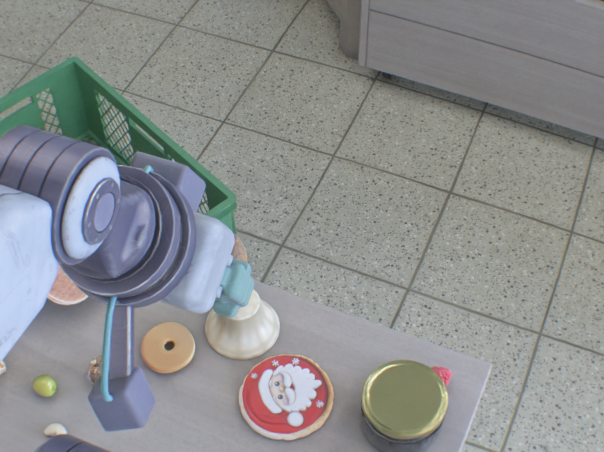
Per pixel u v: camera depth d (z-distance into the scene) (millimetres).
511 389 1778
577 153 2193
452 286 1941
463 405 923
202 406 924
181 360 944
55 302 1005
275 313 990
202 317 994
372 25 2163
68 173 331
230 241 460
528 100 2131
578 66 1992
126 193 392
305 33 2482
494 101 2179
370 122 2258
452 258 1989
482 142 2215
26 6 2586
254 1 2577
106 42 2467
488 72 2120
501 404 1757
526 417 1737
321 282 1950
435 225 2048
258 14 2538
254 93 2326
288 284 1946
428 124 2254
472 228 2042
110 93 1982
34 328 983
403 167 2161
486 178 2139
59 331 981
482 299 1919
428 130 2241
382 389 872
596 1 1870
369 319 1889
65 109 2131
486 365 953
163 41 2465
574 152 2195
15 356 959
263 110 2286
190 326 986
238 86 2344
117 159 2171
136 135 1998
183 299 437
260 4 2568
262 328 959
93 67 2400
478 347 1843
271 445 896
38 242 322
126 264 399
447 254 1996
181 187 452
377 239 2023
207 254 441
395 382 877
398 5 2084
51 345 969
